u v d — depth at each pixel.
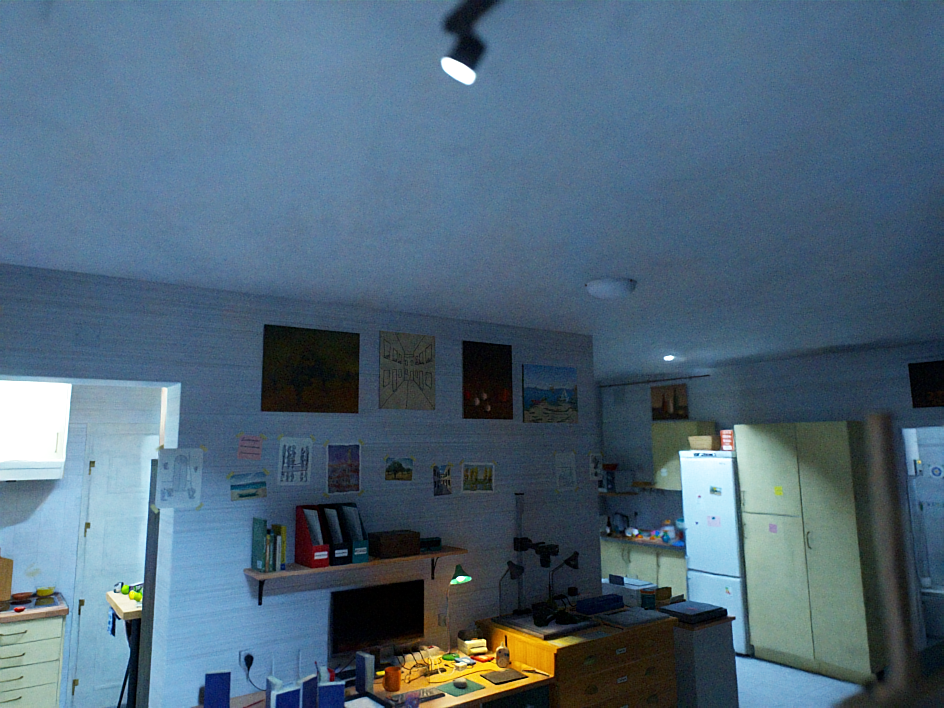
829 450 5.621
